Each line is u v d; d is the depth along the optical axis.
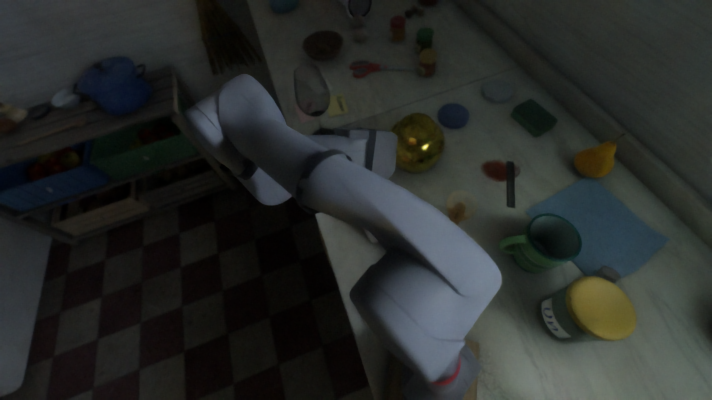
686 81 0.582
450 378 0.304
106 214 1.614
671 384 0.511
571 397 0.513
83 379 1.347
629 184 0.706
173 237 1.676
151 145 1.372
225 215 1.721
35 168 1.399
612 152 0.655
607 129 0.740
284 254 1.571
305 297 1.450
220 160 0.277
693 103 0.583
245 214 1.713
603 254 0.627
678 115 0.612
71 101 1.270
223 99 0.263
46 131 1.246
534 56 0.876
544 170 0.744
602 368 0.530
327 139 0.400
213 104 0.263
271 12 1.225
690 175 0.627
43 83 1.307
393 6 1.174
